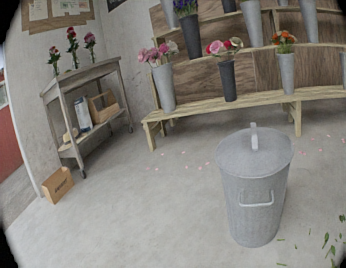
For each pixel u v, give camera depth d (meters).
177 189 1.058
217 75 2.028
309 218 0.557
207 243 0.680
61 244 0.801
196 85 2.165
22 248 0.738
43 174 1.422
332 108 1.239
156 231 0.812
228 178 0.542
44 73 1.457
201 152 1.358
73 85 1.385
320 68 1.472
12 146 2.812
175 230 0.791
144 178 1.263
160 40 1.862
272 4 1.487
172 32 1.737
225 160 0.562
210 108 1.290
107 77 2.490
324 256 0.384
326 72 1.446
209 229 0.741
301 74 1.614
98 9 2.233
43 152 1.448
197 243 0.695
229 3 1.417
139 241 0.776
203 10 1.813
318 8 1.013
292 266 0.438
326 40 1.317
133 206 1.019
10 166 2.702
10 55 0.982
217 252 0.627
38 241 0.818
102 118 1.891
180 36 2.020
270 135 0.568
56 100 1.640
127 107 2.152
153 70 1.392
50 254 0.725
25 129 1.234
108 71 1.844
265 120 1.496
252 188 0.483
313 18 0.956
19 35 1.054
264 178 0.459
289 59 0.997
